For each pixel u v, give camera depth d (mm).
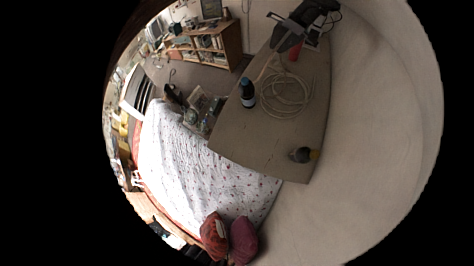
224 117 460
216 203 563
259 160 410
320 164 387
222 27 881
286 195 538
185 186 553
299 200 364
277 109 488
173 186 509
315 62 632
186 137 767
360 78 292
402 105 89
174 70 1486
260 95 504
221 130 438
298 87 546
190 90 1356
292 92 532
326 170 322
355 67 335
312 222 178
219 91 1387
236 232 282
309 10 172
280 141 446
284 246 129
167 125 756
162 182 441
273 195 675
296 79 564
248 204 615
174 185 520
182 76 1441
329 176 284
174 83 1378
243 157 408
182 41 1007
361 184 134
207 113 790
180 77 1431
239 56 1523
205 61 1460
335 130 389
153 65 1559
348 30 401
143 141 541
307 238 116
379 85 183
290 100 516
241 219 442
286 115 488
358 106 279
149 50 1801
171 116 839
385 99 154
